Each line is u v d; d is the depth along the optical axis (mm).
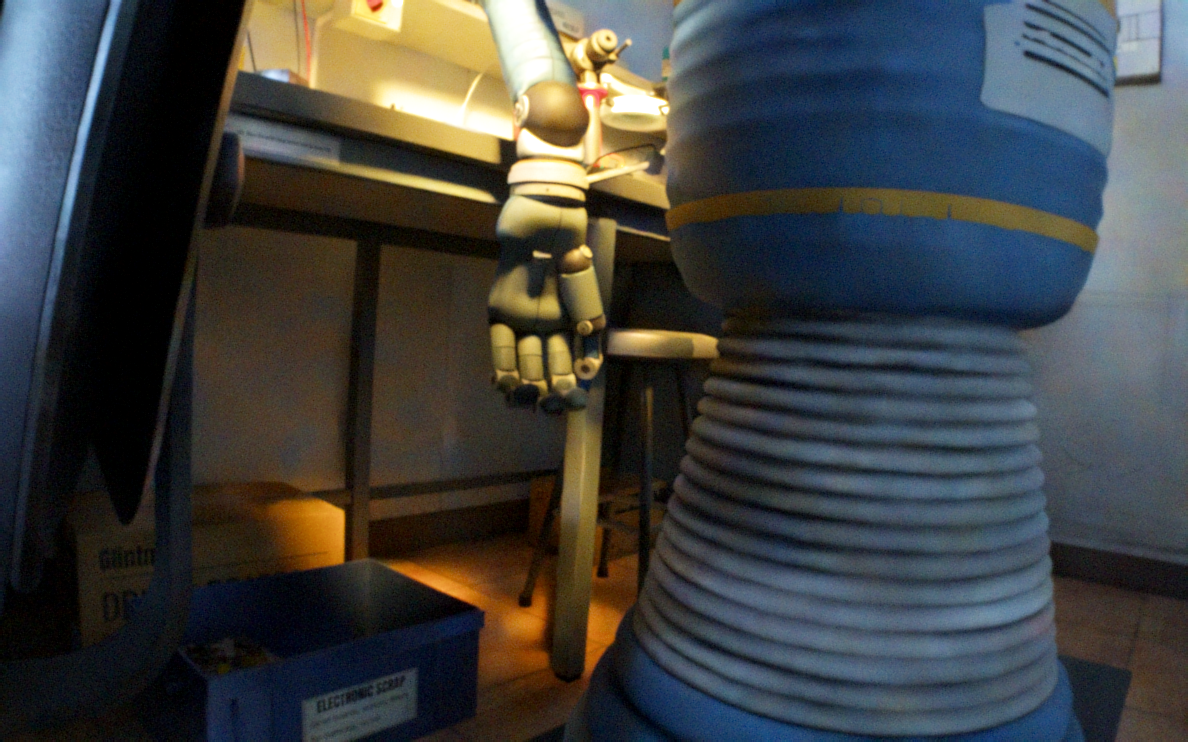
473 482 1868
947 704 582
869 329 644
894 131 570
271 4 1459
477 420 1979
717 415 742
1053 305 644
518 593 1601
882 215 581
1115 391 1768
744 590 658
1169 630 1433
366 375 1613
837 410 643
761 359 721
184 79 187
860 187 584
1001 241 582
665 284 2092
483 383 1984
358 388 1602
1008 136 564
